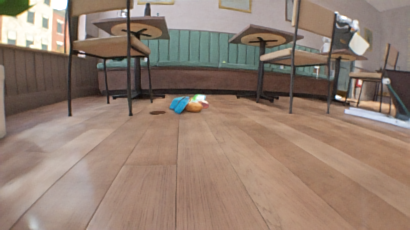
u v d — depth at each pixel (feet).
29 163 0.816
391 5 7.302
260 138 1.613
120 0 2.031
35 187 0.612
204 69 6.463
